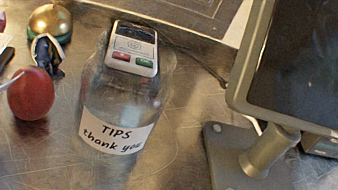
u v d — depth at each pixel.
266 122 0.466
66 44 0.415
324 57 0.207
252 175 0.342
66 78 0.360
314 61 0.205
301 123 0.221
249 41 0.193
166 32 0.508
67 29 0.402
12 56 0.347
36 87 0.254
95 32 0.471
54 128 0.294
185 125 0.383
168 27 0.501
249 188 0.327
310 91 0.212
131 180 0.286
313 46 0.201
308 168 0.417
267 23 0.189
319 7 0.194
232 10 0.490
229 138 0.383
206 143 0.364
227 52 0.544
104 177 0.276
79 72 0.379
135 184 0.285
